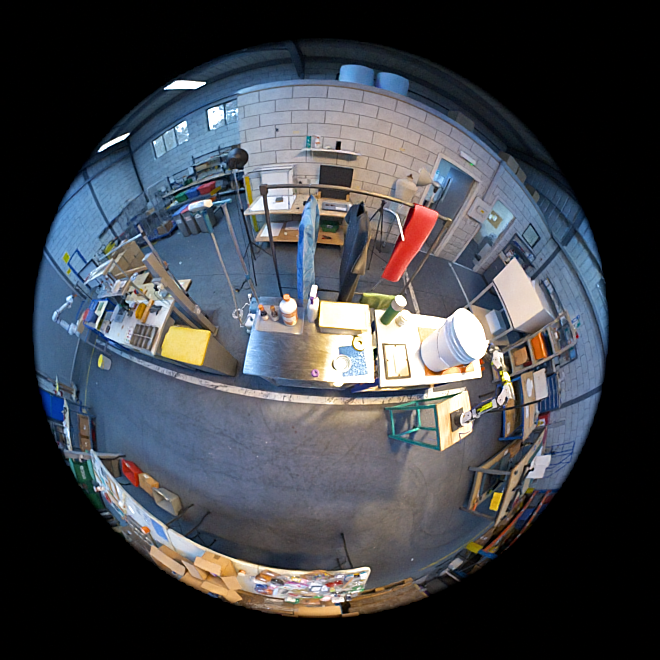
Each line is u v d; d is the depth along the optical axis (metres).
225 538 0.605
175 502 0.652
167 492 0.714
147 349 0.887
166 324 1.114
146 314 1.042
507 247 1.910
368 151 1.386
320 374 0.852
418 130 0.841
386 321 1.025
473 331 0.749
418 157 1.262
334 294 2.204
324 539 0.806
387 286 2.354
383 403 1.624
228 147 2.567
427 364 0.931
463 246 2.492
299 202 1.963
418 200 1.952
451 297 2.430
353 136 1.196
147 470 0.797
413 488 1.131
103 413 0.854
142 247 2.812
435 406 0.840
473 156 0.779
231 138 2.284
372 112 0.776
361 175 1.774
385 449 1.392
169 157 1.909
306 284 0.982
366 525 0.913
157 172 2.178
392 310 0.920
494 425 1.392
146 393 1.336
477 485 0.817
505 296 1.323
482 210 1.505
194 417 1.364
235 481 1.108
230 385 1.592
